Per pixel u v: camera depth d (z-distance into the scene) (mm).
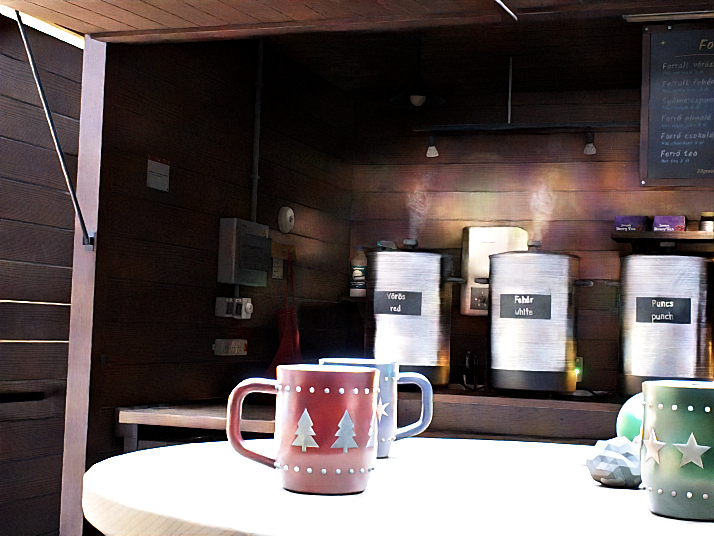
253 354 4697
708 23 3168
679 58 3193
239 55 4529
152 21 3290
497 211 5513
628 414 1110
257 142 4646
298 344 4901
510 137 5515
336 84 5482
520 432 3229
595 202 5363
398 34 4522
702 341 3209
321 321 5398
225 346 4370
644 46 3221
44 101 3346
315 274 5318
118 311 3723
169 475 910
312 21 3236
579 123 4671
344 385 830
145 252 3877
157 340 3962
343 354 5682
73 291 3593
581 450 1242
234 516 725
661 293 3204
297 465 831
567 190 5409
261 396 4747
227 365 4474
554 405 3202
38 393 4263
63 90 4381
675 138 3183
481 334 5501
